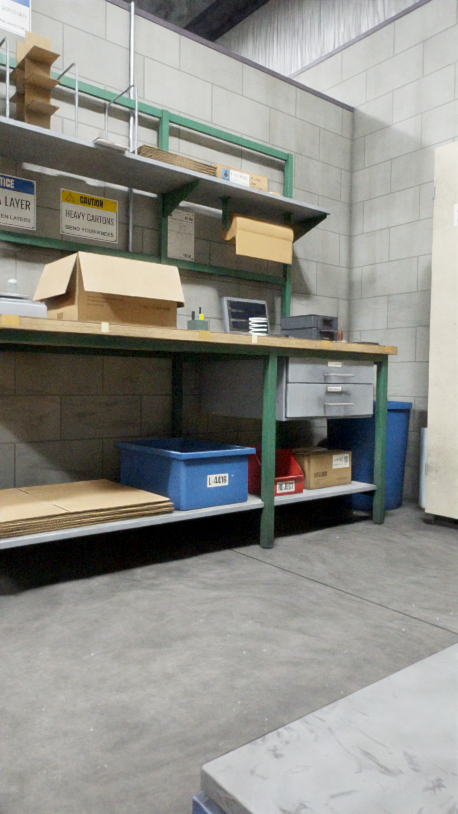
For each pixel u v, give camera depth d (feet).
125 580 6.558
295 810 2.645
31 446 8.401
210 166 8.699
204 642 5.024
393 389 11.649
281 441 11.085
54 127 8.435
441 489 9.135
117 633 5.177
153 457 7.749
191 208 9.939
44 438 8.514
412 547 8.068
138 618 5.512
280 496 8.317
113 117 8.996
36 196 8.312
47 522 6.172
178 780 3.278
